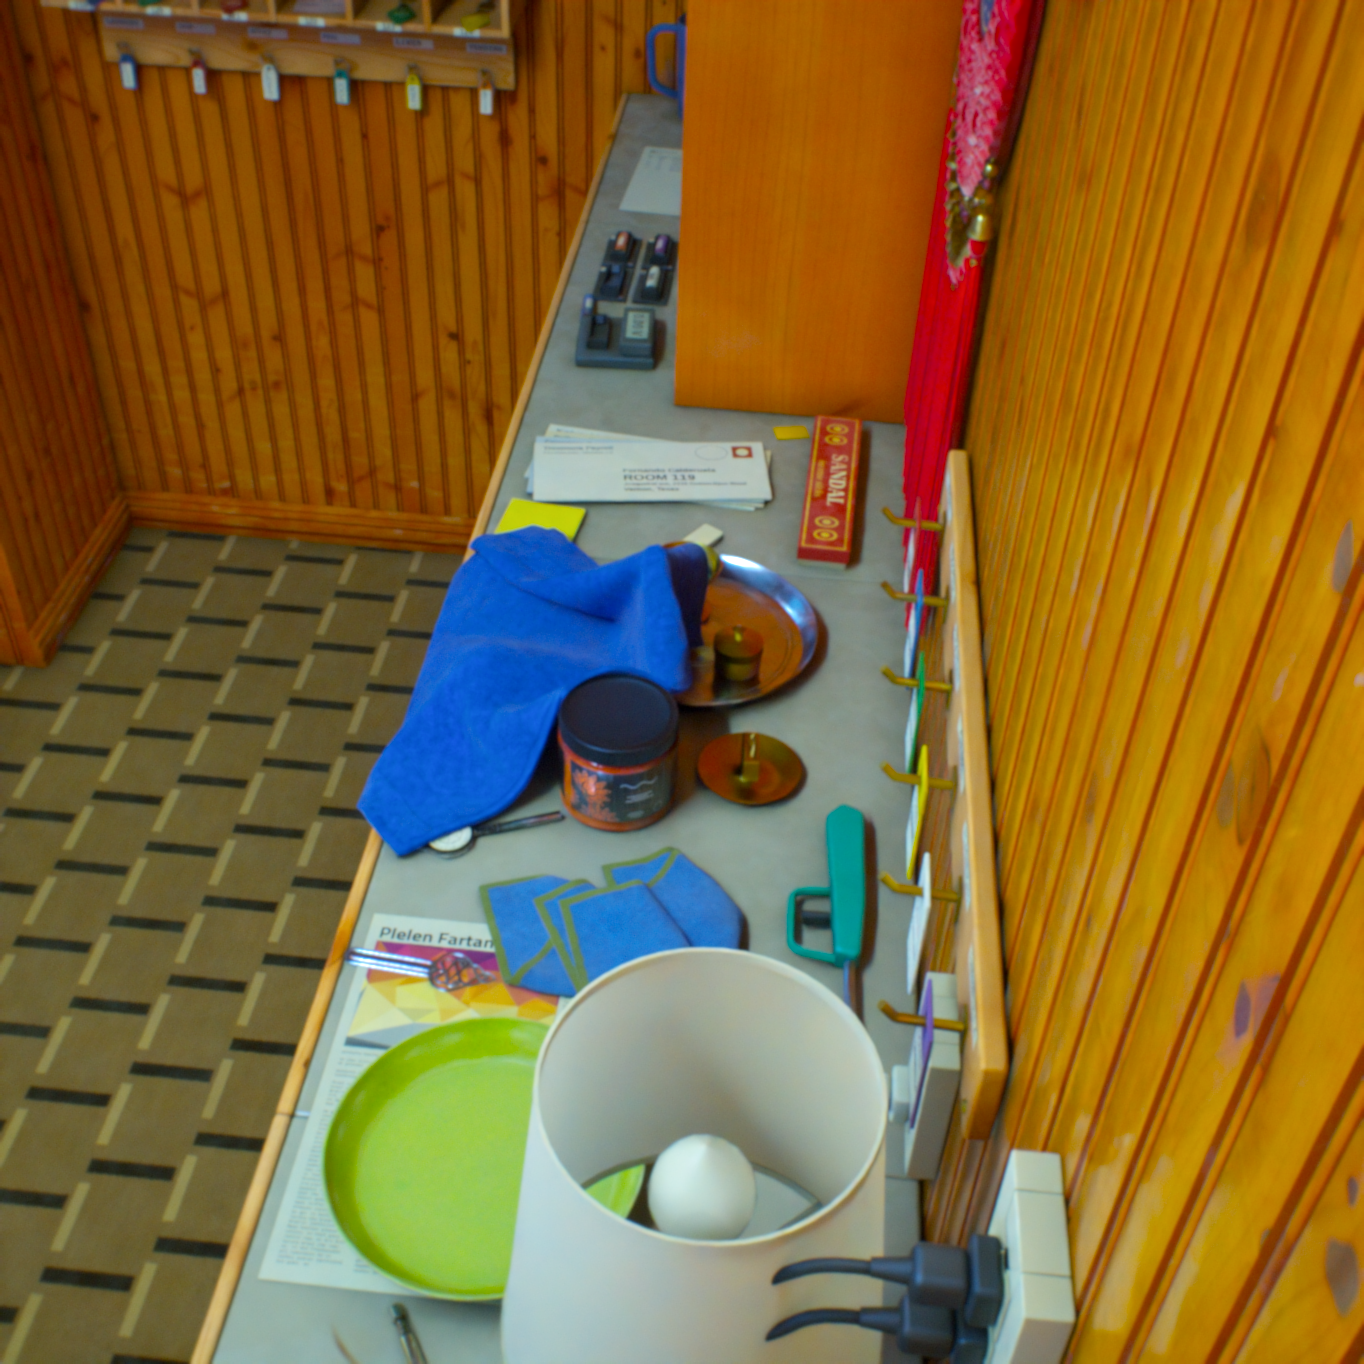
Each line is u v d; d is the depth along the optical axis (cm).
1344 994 35.5
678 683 131.4
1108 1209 55.2
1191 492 52.7
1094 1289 56.6
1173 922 50.7
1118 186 70.0
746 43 153.0
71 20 250.4
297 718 271.4
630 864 126.6
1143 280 63.0
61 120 261.0
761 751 136.9
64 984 227.8
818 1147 82.9
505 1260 100.5
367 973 117.8
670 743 126.2
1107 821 61.6
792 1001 75.5
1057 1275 59.8
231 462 301.3
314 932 236.5
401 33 244.8
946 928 106.9
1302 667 40.1
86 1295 193.1
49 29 251.5
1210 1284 43.2
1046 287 88.1
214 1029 222.9
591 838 129.0
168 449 300.5
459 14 234.5
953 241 123.2
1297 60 45.2
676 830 130.0
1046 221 90.2
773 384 176.3
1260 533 44.6
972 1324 63.3
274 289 277.3
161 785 258.3
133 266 276.7
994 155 107.8
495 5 237.5
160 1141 209.3
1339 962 36.0
